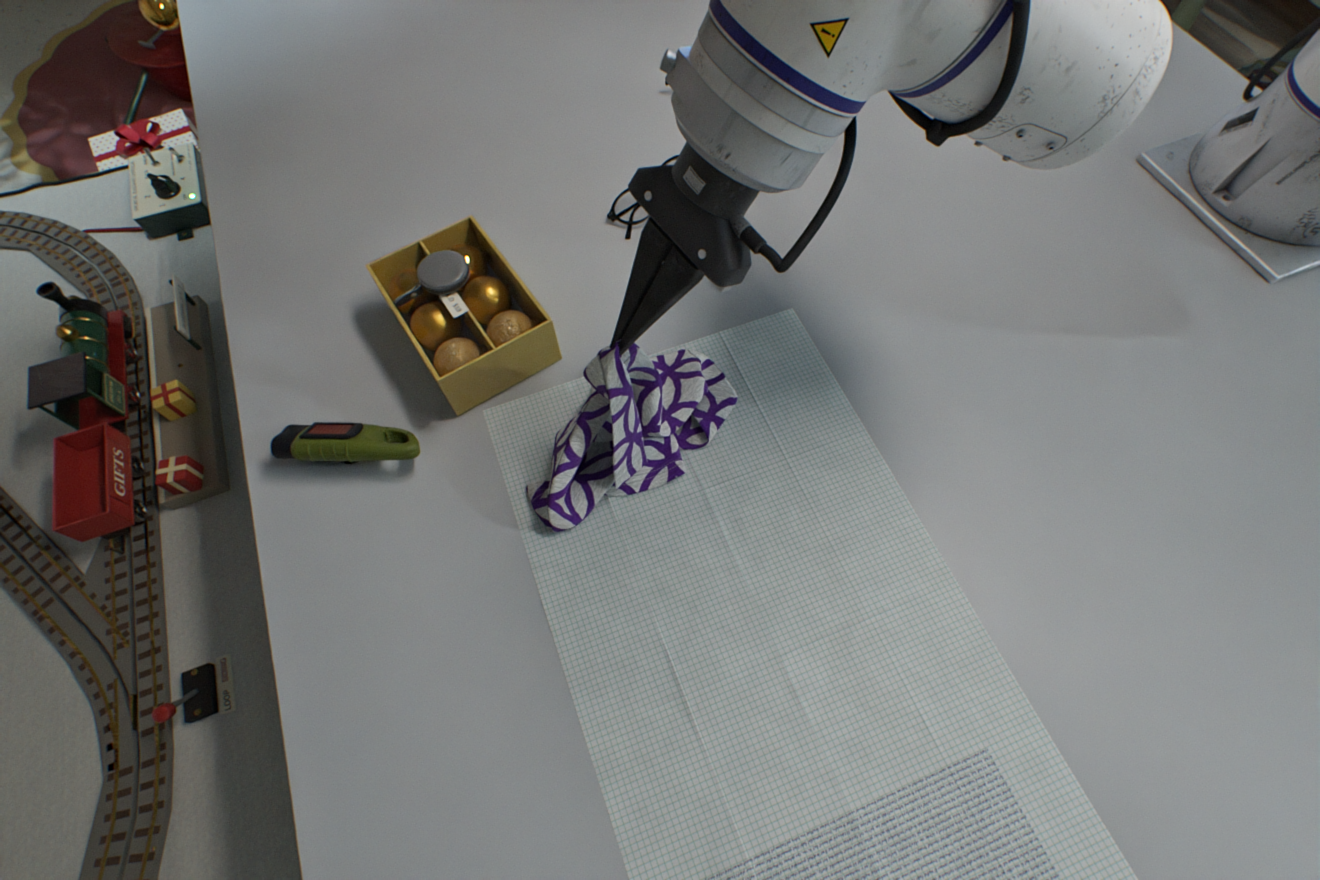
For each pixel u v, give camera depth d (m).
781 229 0.756
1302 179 0.680
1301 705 0.523
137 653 0.780
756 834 0.488
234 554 0.842
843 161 0.389
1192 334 0.683
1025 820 0.490
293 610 0.568
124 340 0.941
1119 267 0.725
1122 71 0.355
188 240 1.085
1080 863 0.477
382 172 0.808
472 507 0.608
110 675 0.770
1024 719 0.521
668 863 0.481
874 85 0.340
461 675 0.542
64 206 1.122
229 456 0.905
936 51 0.324
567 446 0.558
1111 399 0.650
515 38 0.924
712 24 0.333
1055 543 0.585
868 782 0.502
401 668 0.545
